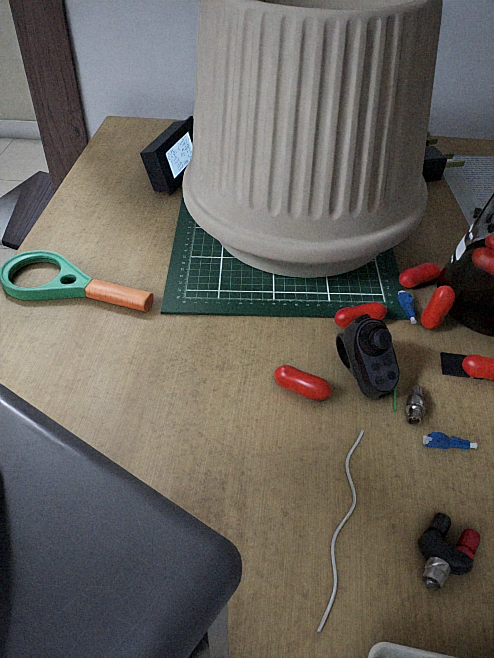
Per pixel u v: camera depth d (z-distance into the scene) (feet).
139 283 1.801
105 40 2.527
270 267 1.792
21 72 7.165
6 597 0.433
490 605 1.116
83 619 0.423
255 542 1.206
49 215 2.066
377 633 1.079
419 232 2.012
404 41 1.359
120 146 2.441
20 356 1.576
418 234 2.004
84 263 1.870
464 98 2.520
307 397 1.462
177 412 1.447
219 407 1.459
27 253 1.845
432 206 2.132
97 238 1.969
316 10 1.277
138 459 1.348
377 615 1.103
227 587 0.461
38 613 0.425
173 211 2.090
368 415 1.445
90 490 0.499
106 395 1.483
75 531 0.472
